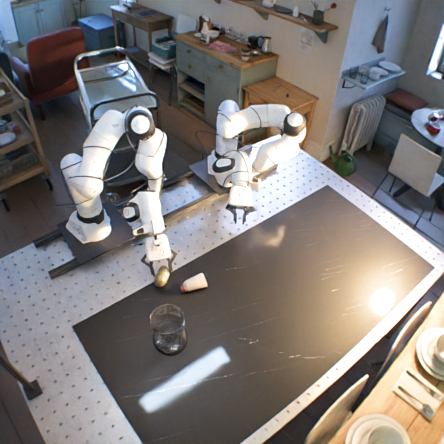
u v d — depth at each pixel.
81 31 3.586
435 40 3.160
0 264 1.622
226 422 1.214
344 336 1.461
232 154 1.968
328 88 3.114
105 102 2.454
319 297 1.590
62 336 1.408
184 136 3.811
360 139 3.529
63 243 1.733
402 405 1.316
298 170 2.194
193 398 1.269
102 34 4.986
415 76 3.623
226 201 1.982
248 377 1.333
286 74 3.398
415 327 1.642
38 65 3.506
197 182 2.077
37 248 1.702
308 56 3.108
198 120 4.036
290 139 1.747
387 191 3.368
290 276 1.662
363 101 3.304
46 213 2.980
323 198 2.030
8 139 2.736
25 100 2.557
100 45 5.072
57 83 3.832
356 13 2.614
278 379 1.331
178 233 1.813
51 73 3.669
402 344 1.642
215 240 1.793
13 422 1.837
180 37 3.533
